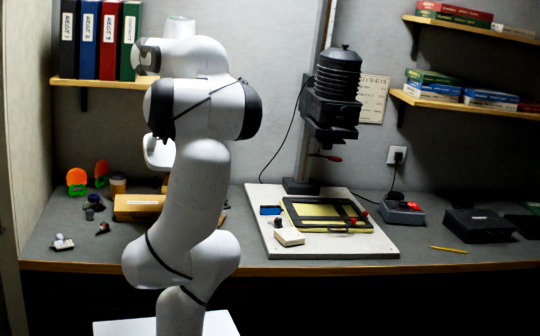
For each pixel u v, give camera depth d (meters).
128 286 1.420
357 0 1.846
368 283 2.387
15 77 1.299
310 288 2.332
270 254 1.496
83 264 1.349
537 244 1.806
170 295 1.010
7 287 1.436
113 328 1.219
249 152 2.010
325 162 2.088
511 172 2.296
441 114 2.101
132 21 1.520
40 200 1.676
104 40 1.526
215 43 0.873
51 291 1.382
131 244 0.927
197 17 1.768
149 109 0.806
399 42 1.941
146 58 1.041
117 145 1.898
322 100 1.551
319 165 2.089
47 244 1.408
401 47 1.950
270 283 2.279
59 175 1.900
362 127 2.057
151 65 1.010
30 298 1.399
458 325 1.742
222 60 0.873
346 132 1.557
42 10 1.514
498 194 2.325
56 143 1.849
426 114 2.087
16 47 1.280
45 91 1.665
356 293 2.386
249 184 2.007
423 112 2.081
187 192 0.814
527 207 2.179
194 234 0.870
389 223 1.857
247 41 1.835
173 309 0.983
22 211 1.446
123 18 1.511
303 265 1.491
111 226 1.574
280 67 1.897
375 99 2.013
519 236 1.864
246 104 0.839
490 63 2.049
